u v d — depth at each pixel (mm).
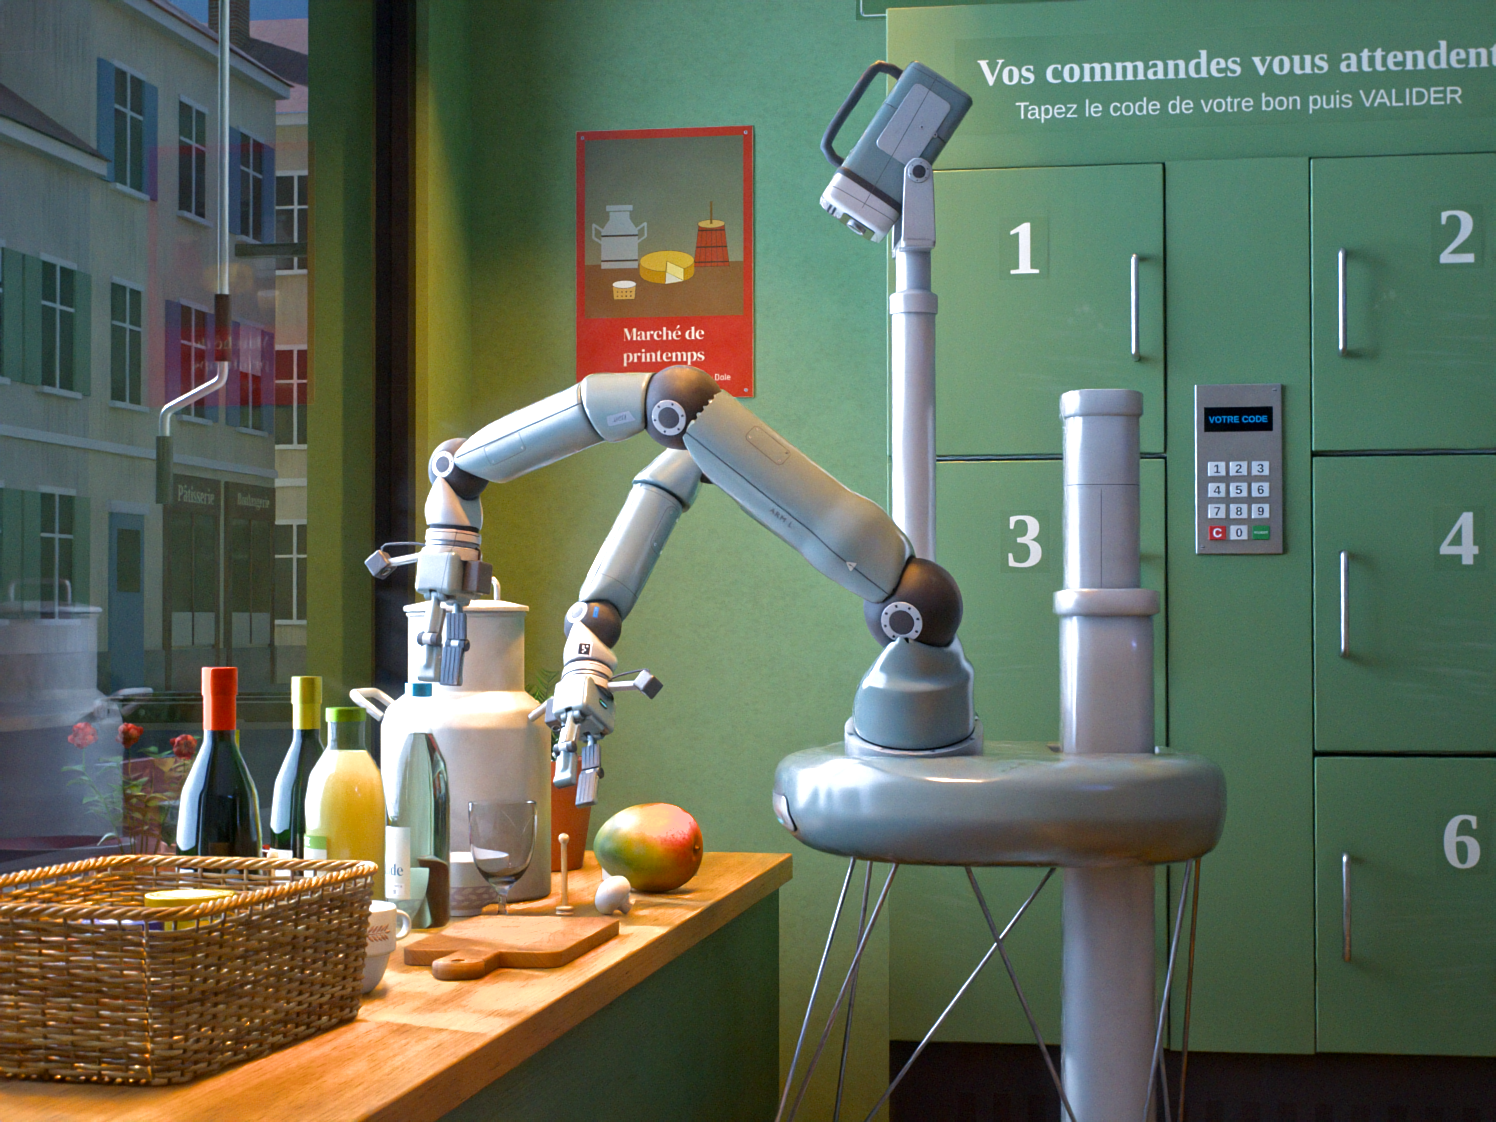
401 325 3916
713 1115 3278
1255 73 3551
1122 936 2842
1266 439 3512
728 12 4135
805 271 4103
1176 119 3568
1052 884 3551
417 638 2816
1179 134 3568
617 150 4157
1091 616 2854
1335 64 3532
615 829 3278
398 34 3928
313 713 2789
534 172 4185
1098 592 2846
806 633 4090
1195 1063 3535
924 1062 3600
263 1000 2049
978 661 3577
